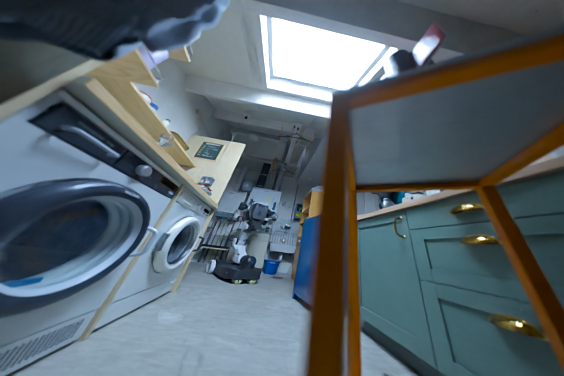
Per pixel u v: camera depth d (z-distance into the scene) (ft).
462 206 1.884
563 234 1.261
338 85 5.025
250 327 2.666
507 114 0.858
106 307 2.048
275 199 10.356
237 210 7.487
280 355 2.064
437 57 2.593
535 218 1.397
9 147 0.995
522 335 1.312
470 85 0.750
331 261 0.429
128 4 1.104
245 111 7.038
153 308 2.873
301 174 10.936
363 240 3.648
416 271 2.266
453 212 2.018
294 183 12.711
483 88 0.755
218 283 5.158
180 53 2.111
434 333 1.863
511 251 1.178
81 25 0.865
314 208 8.092
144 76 1.730
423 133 1.051
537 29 2.348
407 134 1.076
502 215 1.288
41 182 1.187
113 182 1.706
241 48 3.637
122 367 1.571
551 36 0.570
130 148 1.768
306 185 12.592
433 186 1.603
